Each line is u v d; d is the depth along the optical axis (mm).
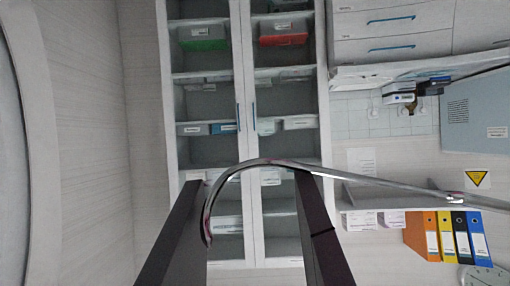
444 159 2074
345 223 1877
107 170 1843
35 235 1457
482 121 1700
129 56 2128
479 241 1792
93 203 1687
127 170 2099
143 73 2128
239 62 1645
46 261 1458
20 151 1439
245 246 1669
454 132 1906
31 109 1443
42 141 1446
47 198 1452
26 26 1434
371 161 2088
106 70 1909
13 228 1414
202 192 73
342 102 2083
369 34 1481
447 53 1472
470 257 1796
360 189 2097
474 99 1744
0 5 1434
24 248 1464
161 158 2139
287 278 2130
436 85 1805
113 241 1876
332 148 2096
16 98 1448
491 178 2068
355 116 2083
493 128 1641
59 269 1457
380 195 2094
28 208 1469
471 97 1764
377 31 1480
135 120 2138
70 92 1556
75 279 1551
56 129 1443
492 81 1642
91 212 1666
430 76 1654
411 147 2079
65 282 1492
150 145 2139
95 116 1752
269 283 2135
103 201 1784
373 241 2103
